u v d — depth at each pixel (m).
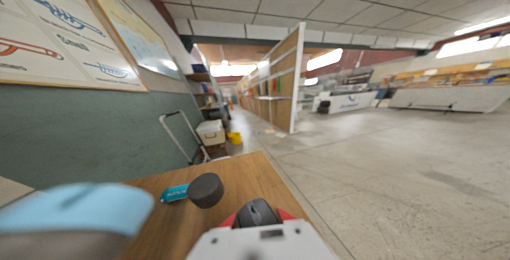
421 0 1.915
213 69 8.665
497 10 2.420
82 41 0.400
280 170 1.135
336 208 0.734
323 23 2.343
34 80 0.271
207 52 5.982
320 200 0.795
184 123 1.084
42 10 0.321
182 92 1.276
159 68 0.896
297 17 2.079
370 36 3.129
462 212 0.653
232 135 1.970
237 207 0.188
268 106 2.786
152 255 0.138
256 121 3.270
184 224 0.169
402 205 0.717
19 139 0.235
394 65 5.188
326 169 1.094
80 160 0.315
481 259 0.481
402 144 1.414
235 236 0.104
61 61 0.329
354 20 2.332
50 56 0.310
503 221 0.598
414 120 2.229
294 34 1.314
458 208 0.675
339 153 1.339
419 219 0.638
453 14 2.427
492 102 2.161
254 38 2.305
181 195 0.202
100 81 0.422
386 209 0.703
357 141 1.589
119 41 0.579
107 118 0.415
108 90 0.449
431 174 0.932
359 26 2.586
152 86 0.747
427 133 1.646
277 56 1.783
